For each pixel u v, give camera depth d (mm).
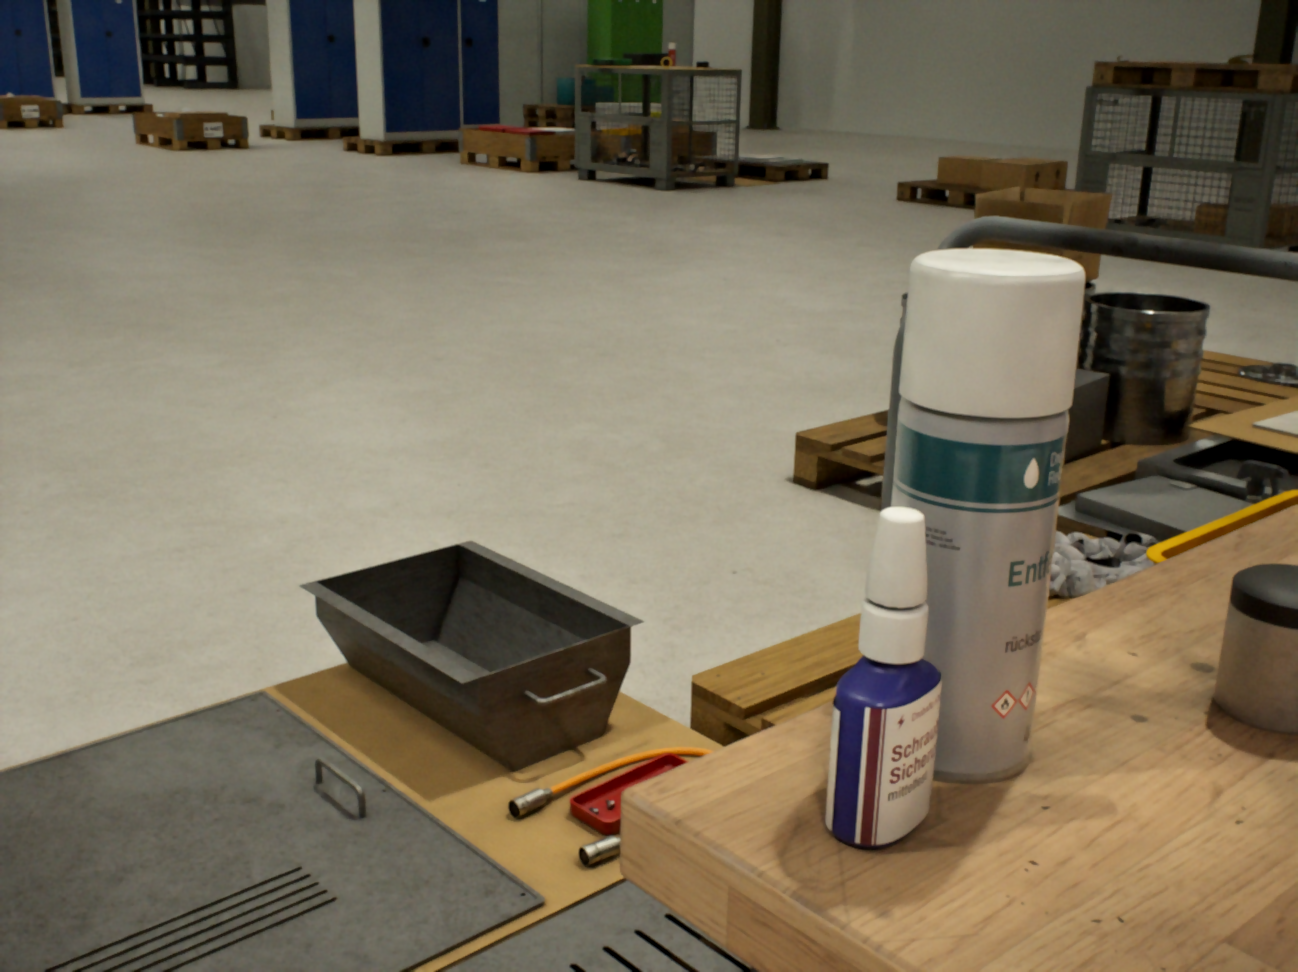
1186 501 3177
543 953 1298
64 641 2779
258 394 4723
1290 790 537
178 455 4022
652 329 5919
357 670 2331
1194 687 623
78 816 1877
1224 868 485
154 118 14848
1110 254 1458
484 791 1968
